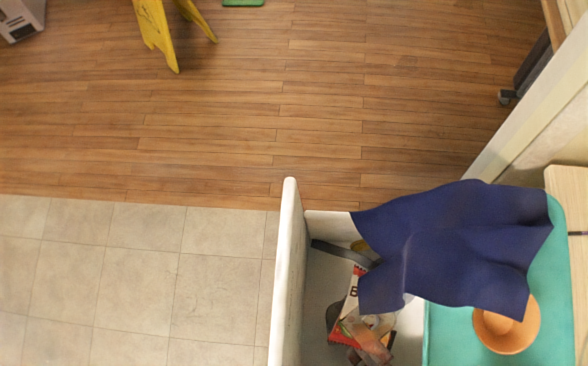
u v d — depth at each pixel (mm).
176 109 1624
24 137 1562
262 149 1578
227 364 1321
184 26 1767
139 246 1436
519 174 911
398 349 835
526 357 658
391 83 1697
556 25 910
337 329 744
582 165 874
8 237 1417
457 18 1836
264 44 1742
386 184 1551
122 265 1410
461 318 677
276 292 533
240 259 1439
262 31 1765
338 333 740
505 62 1765
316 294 866
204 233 1464
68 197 1484
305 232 798
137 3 1465
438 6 1855
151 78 1670
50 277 1378
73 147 1554
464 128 1643
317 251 895
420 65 1735
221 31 1760
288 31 1769
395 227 736
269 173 1548
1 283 1356
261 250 1453
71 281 1379
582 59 589
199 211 1489
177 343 1334
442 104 1675
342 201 1523
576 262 723
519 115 841
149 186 1512
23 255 1398
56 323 1325
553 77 688
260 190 1525
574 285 709
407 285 653
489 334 649
